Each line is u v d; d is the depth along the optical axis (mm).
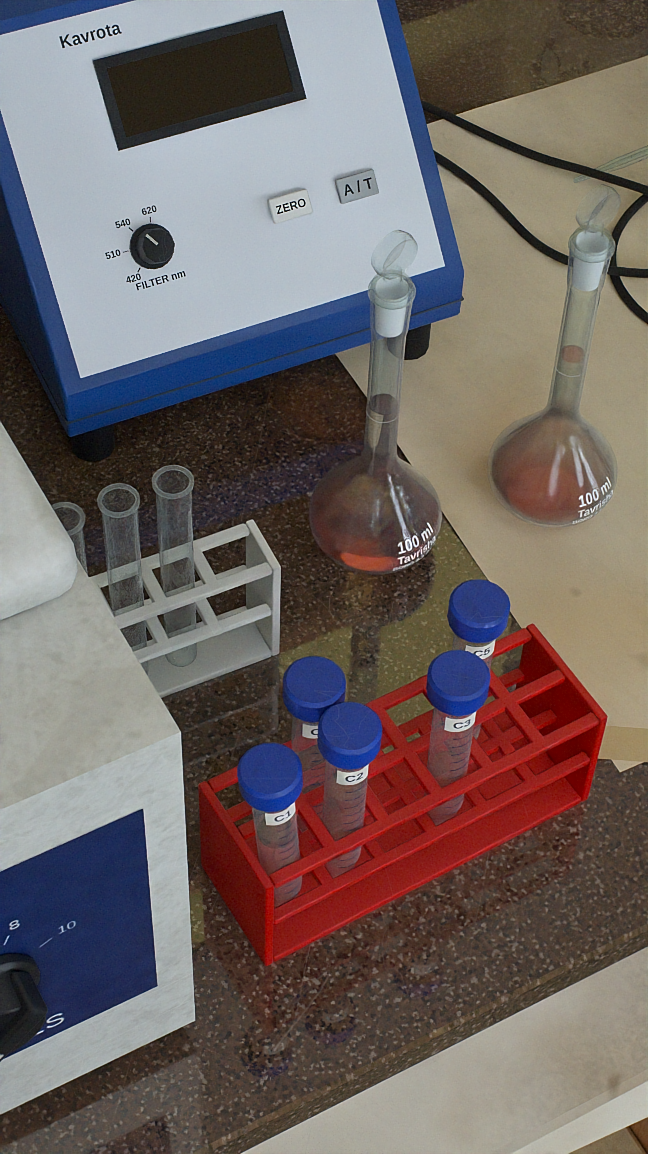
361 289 1003
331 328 1008
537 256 1121
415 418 1046
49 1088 807
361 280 1003
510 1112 1107
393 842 893
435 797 835
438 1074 1119
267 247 986
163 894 736
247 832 823
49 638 682
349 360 1068
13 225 946
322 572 986
